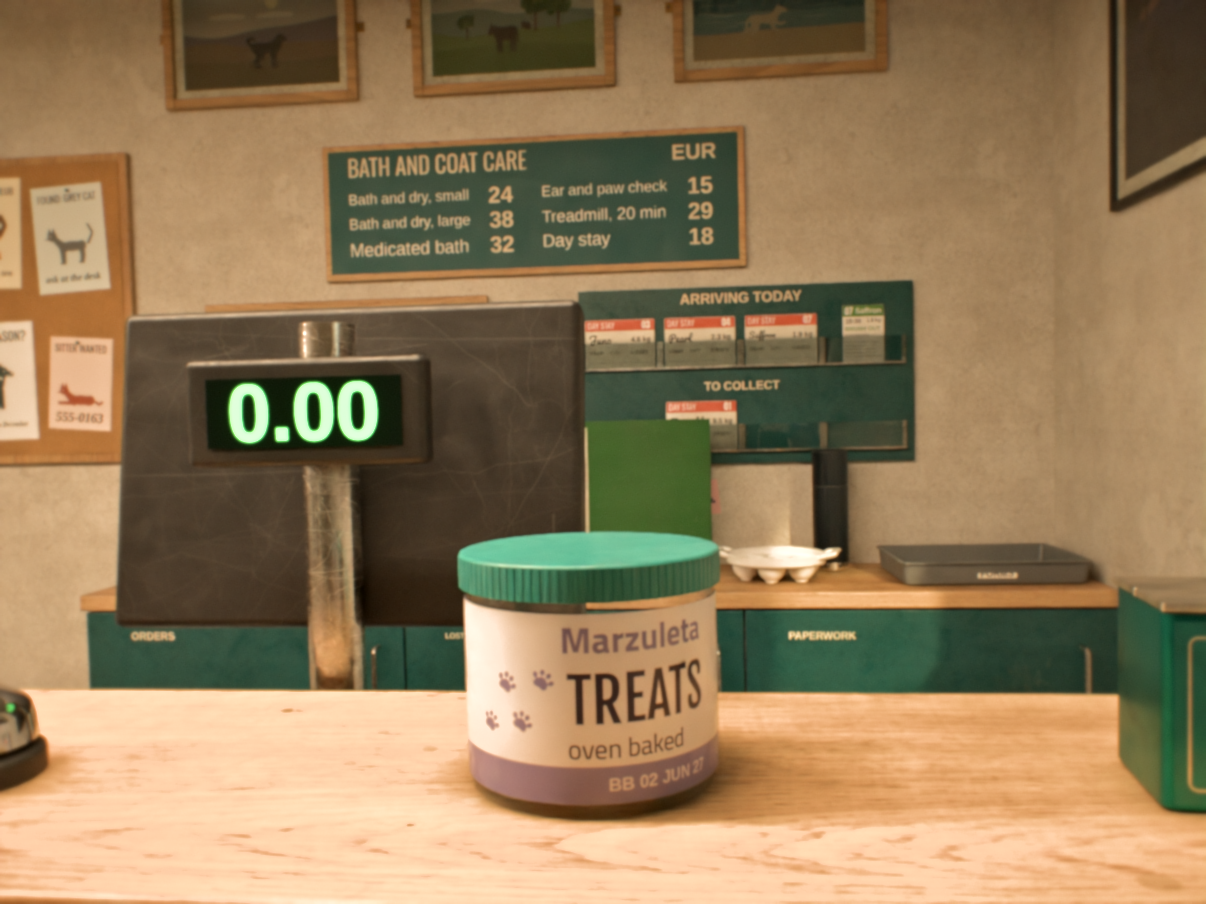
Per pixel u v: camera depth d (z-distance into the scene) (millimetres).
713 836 429
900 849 412
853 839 422
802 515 2252
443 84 2271
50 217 2376
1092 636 1854
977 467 2209
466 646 489
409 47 2296
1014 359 2192
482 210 2278
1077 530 2065
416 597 725
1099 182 1915
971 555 2166
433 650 1982
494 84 2260
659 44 2239
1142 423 1745
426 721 600
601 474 2026
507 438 729
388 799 479
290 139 2333
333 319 751
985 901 367
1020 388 2193
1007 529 2209
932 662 1886
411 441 663
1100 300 1921
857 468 2235
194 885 395
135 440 758
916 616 1885
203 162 2356
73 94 2381
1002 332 2192
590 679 445
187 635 2032
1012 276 2184
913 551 2175
